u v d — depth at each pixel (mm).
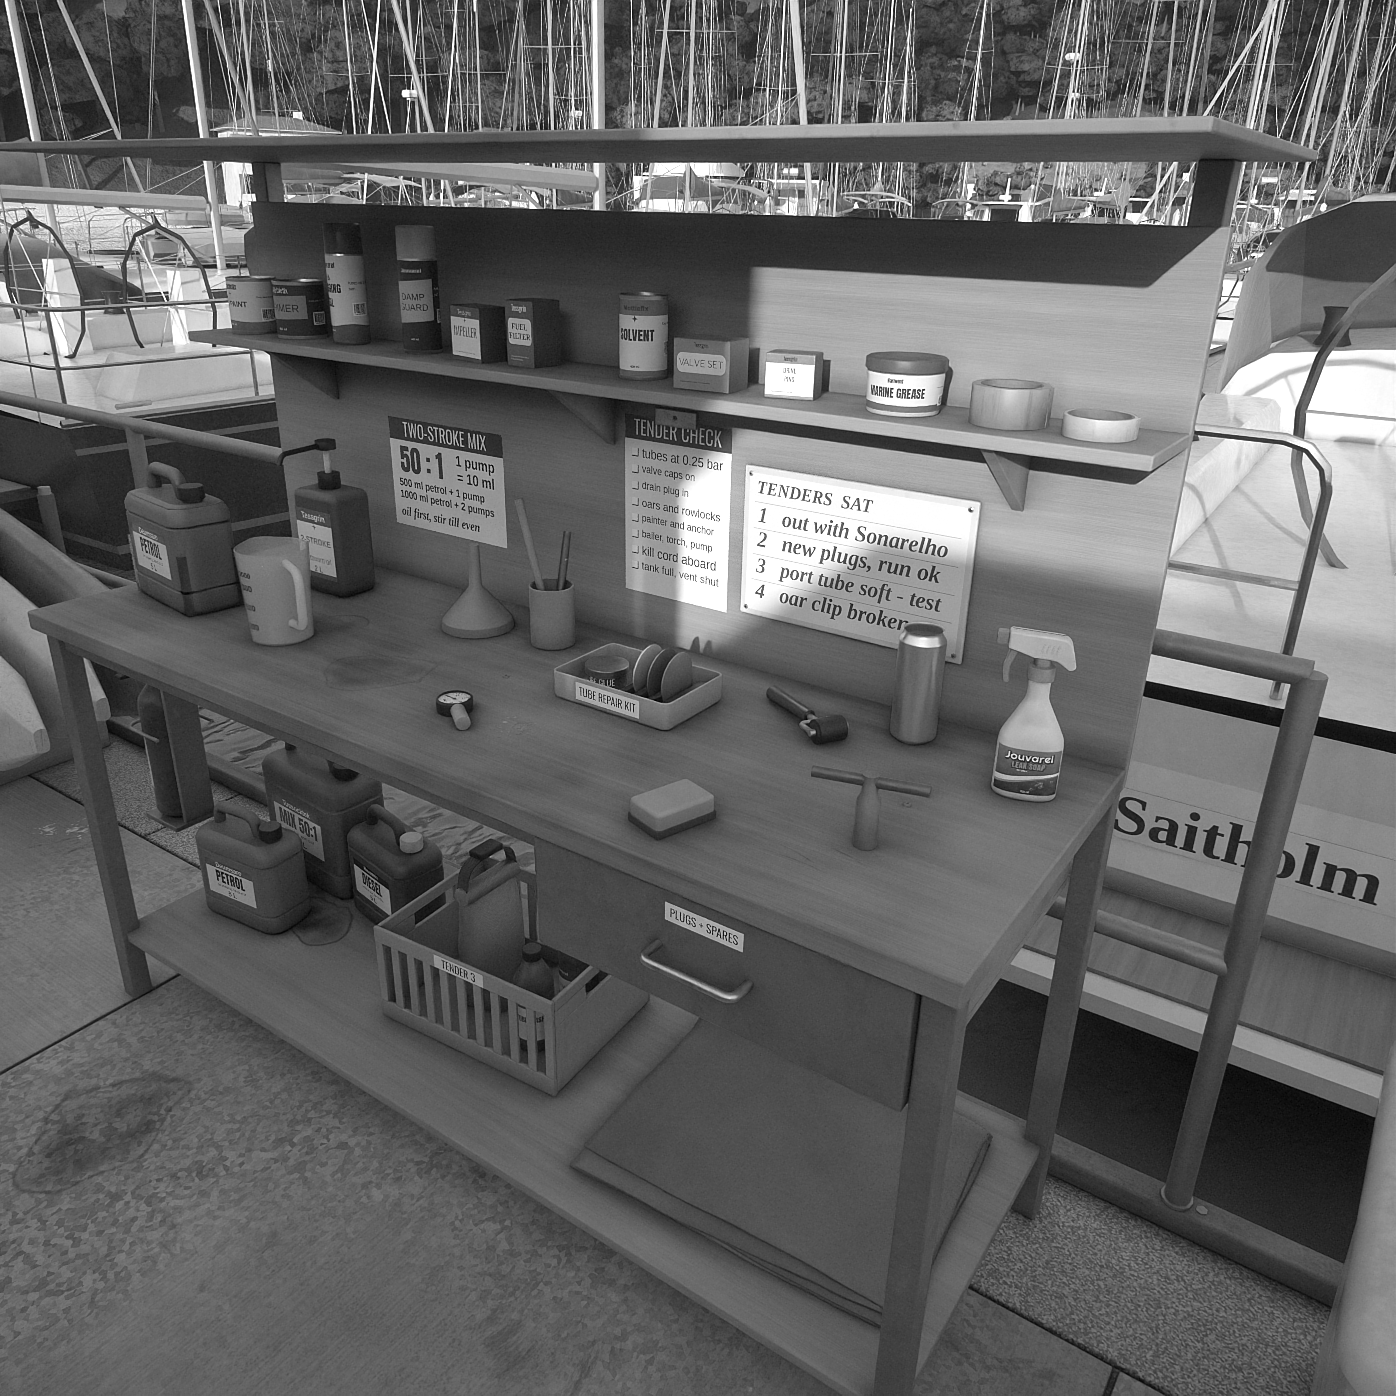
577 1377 1626
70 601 2092
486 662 1857
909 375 1407
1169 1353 1679
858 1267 1593
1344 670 2721
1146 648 1478
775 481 1711
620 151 1398
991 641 1600
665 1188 1714
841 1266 1595
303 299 2055
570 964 2031
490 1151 1804
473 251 1920
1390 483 4520
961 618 1607
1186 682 2650
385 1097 1910
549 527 2021
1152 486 1410
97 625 1979
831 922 1201
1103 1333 1707
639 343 1661
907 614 1654
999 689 1617
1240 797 2671
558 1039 1877
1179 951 1720
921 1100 1215
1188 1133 1807
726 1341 1682
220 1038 2265
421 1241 1833
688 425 1772
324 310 2099
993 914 1221
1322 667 2739
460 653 1891
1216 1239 1830
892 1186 1730
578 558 2005
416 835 2252
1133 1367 1658
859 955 1174
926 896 1250
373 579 2176
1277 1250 1791
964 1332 1704
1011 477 1439
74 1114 2070
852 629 1716
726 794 1457
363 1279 1767
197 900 2428
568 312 1845
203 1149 2001
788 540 1731
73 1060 2199
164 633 1950
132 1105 2094
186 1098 2112
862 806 1316
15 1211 1871
